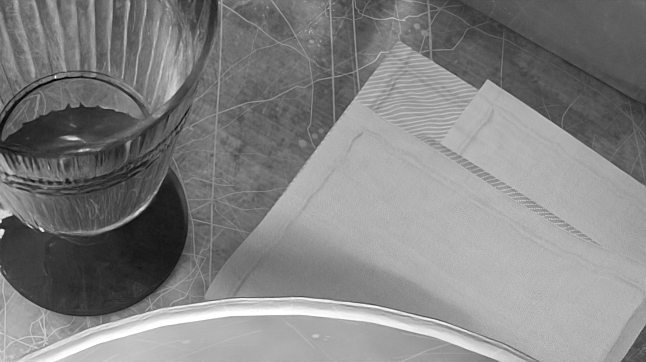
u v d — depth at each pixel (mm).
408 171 571
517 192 571
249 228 568
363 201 568
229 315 445
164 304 559
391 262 559
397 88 585
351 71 588
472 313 554
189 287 561
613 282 553
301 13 595
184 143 578
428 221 566
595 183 574
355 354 462
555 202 571
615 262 556
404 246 562
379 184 570
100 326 440
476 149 577
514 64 591
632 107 587
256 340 458
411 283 557
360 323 447
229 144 578
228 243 566
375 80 586
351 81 587
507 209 568
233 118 581
